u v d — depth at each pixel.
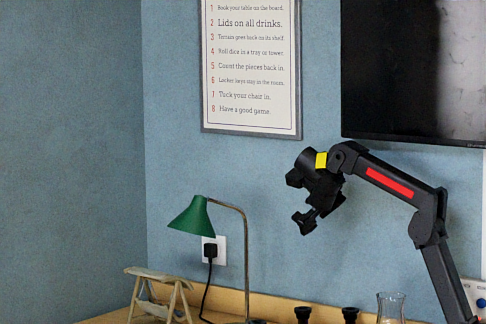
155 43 3.432
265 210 3.271
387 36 2.897
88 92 3.310
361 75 2.955
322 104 3.118
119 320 3.310
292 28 3.126
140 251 3.526
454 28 2.789
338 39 3.065
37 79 3.160
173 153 3.443
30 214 3.177
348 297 3.144
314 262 3.195
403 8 2.862
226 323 3.182
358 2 2.934
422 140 2.876
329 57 3.088
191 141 3.397
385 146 3.021
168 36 3.400
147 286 3.265
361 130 2.974
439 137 2.847
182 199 3.444
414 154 2.974
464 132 2.806
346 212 3.115
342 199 2.984
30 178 3.168
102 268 3.407
